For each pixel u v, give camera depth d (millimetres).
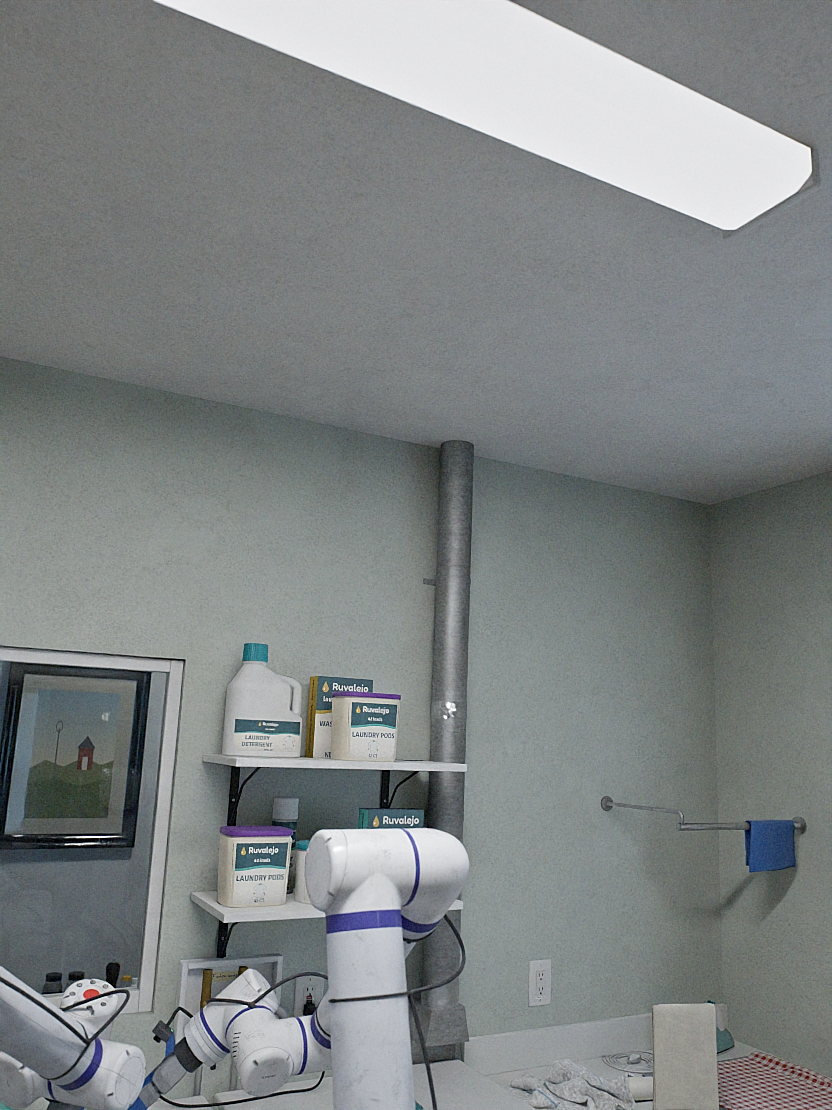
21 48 1220
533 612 2889
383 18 1069
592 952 2785
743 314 1883
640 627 3091
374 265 1747
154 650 2310
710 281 1756
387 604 2647
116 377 2356
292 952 2350
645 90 1199
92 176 1499
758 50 1173
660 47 1175
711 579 3288
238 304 1928
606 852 2871
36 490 2238
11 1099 1492
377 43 1108
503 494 2909
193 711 2331
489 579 2830
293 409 2537
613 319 1928
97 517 2297
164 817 2274
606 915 2832
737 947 2971
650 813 2980
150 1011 2190
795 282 1747
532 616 2885
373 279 1800
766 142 1305
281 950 2337
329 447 2641
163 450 2406
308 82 1264
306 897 2156
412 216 1578
